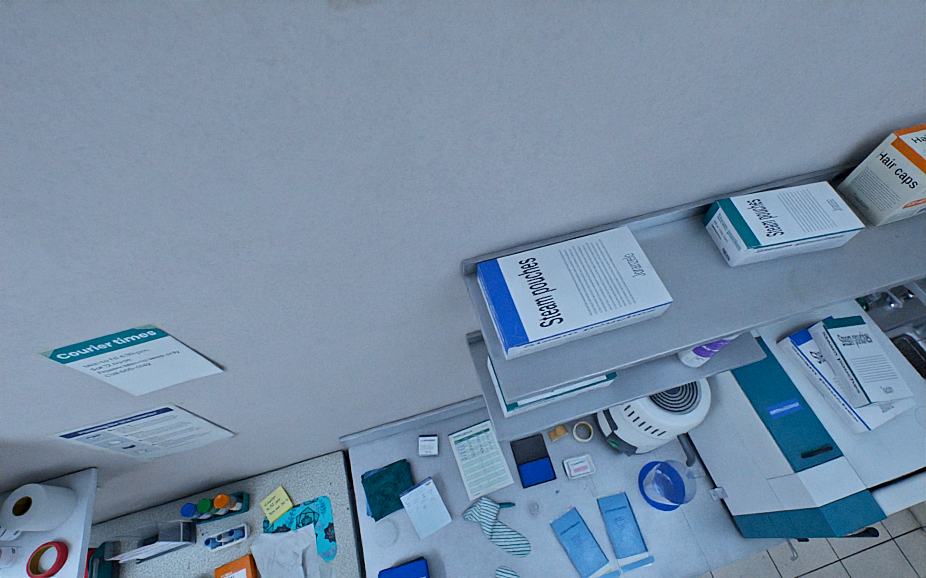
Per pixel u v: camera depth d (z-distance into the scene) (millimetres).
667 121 570
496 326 652
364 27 364
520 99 472
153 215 460
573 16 410
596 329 644
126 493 1187
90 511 929
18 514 855
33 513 848
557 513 1303
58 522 896
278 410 1008
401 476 1321
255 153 433
